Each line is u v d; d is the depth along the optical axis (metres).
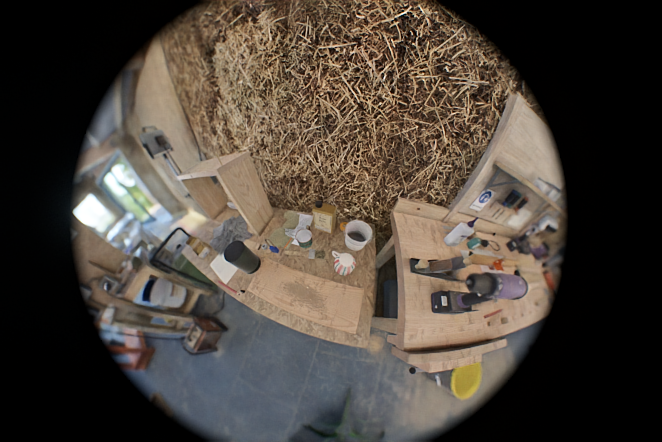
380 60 0.190
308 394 0.427
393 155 0.439
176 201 1.922
